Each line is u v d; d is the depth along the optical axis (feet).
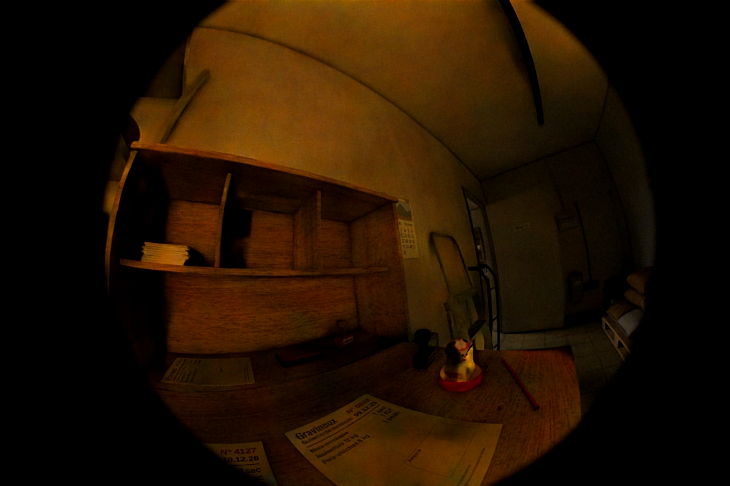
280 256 1.659
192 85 0.918
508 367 0.669
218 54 1.179
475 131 5.469
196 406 0.289
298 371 0.966
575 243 5.409
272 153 1.819
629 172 2.198
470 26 1.870
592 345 2.470
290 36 1.958
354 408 0.600
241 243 1.408
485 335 3.537
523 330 6.117
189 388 0.382
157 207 0.770
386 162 3.329
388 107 4.098
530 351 0.748
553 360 0.541
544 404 0.301
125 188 0.306
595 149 4.220
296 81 2.238
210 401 0.381
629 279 2.033
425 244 3.547
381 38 2.395
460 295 3.428
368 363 1.130
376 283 1.904
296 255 1.666
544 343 4.393
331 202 1.687
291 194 1.412
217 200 1.219
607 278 3.813
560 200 6.076
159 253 0.533
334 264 2.072
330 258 2.055
